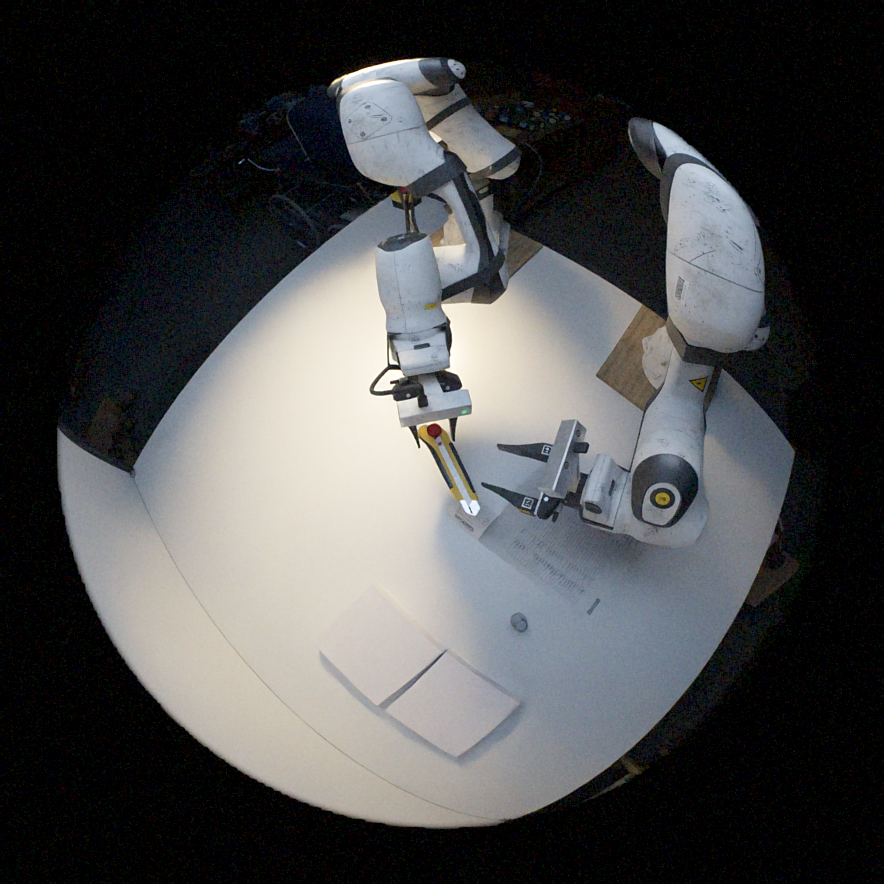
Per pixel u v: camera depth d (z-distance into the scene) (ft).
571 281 2.835
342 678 2.062
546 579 2.158
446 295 1.747
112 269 10.406
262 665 2.113
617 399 2.472
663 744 3.214
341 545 2.357
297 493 2.500
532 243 2.960
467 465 2.441
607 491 1.424
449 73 0.877
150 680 0.978
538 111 4.241
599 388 2.512
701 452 1.213
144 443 6.023
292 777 1.169
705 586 1.971
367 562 2.306
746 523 2.049
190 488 2.610
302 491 2.500
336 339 2.870
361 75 0.875
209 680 1.578
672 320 0.938
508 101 5.028
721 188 0.457
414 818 1.223
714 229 0.573
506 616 2.114
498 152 1.734
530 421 2.489
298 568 2.331
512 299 2.820
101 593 1.144
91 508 1.652
